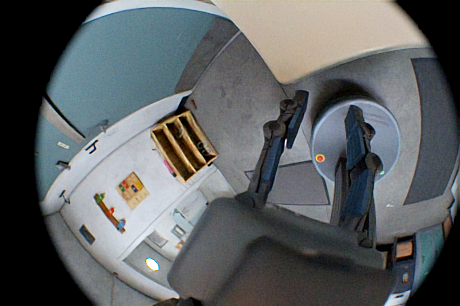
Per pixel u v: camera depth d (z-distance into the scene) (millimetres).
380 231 711
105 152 683
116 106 447
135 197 958
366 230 209
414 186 321
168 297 682
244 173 1499
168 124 1245
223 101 1024
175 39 359
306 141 825
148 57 349
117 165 855
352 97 335
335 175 543
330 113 422
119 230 680
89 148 388
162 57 429
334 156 514
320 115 476
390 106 330
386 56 185
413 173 321
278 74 65
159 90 728
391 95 293
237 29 517
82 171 404
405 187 402
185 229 2960
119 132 708
